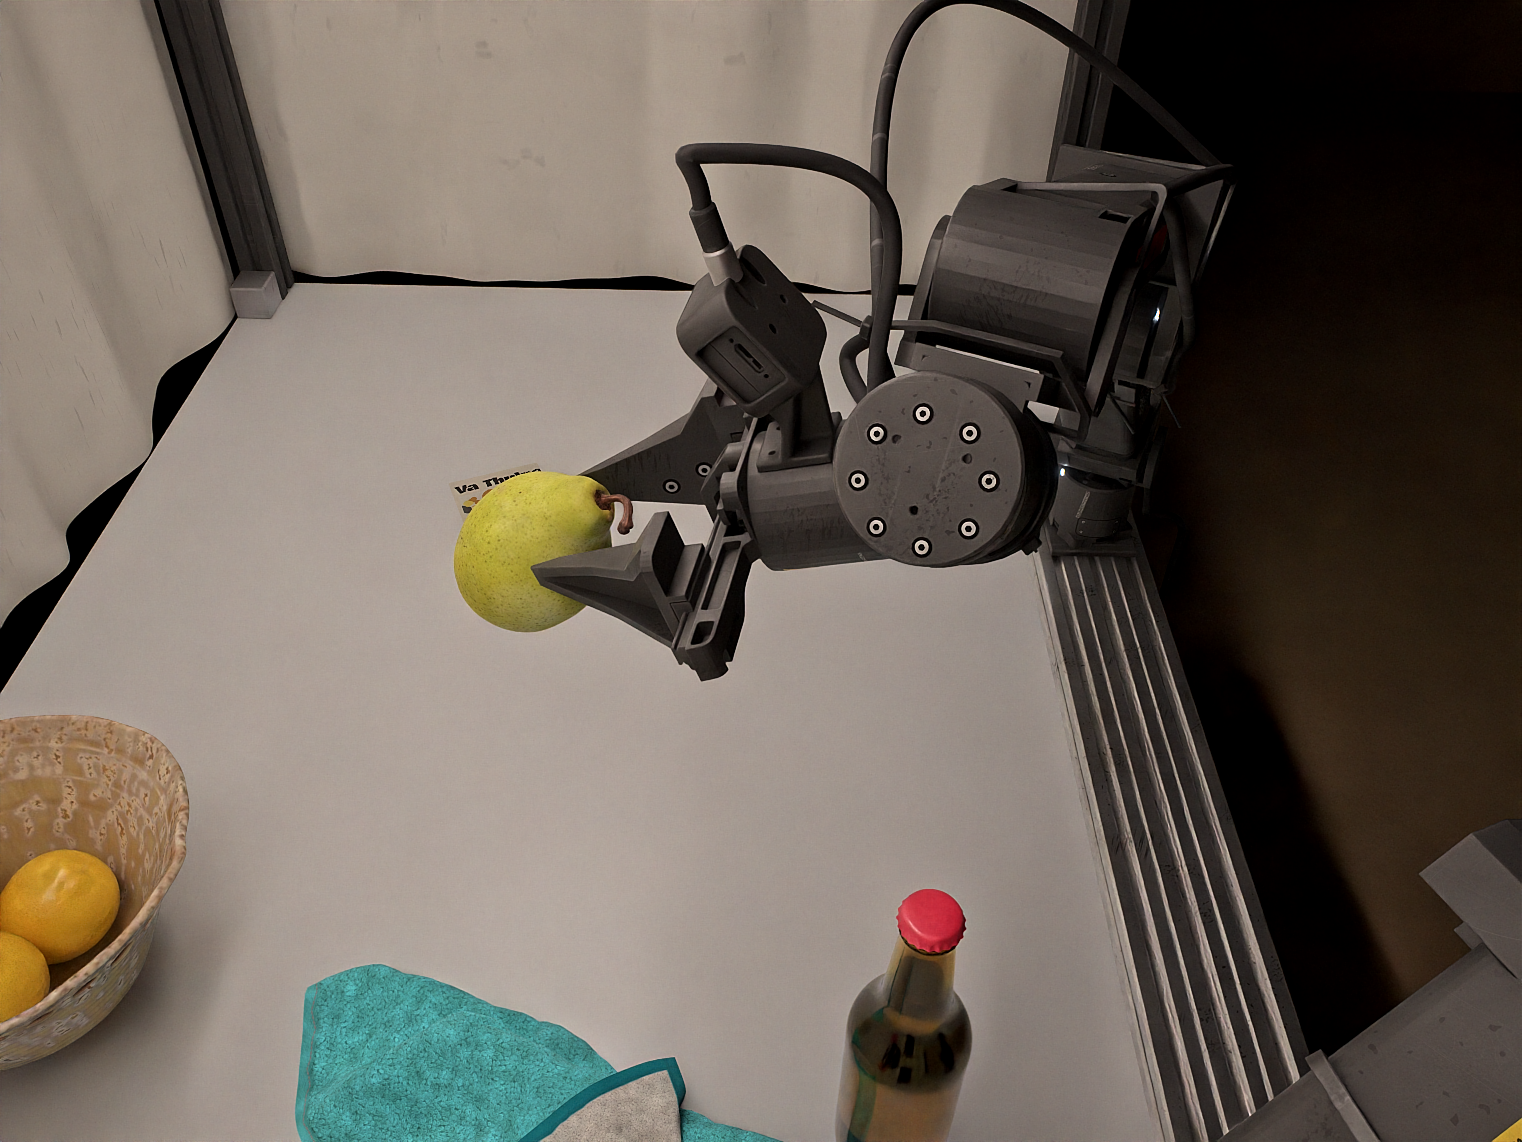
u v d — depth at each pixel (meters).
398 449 1.145
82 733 0.737
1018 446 0.379
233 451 1.138
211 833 0.826
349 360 1.254
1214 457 2.402
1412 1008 0.279
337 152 1.291
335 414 1.184
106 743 0.735
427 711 0.909
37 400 1.000
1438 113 3.699
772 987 0.750
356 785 0.858
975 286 0.435
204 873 0.803
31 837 0.754
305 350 1.266
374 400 1.202
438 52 1.212
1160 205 0.453
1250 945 0.749
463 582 0.530
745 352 0.431
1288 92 3.802
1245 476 2.359
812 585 1.017
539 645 0.961
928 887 0.804
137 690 0.919
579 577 0.505
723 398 0.525
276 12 1.187
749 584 1.016
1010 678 0.943
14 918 0.697
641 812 0.845
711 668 0.447
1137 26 3.708
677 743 0.890
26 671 0.931
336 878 0.802
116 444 1.089
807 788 0.862
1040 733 0.903
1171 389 0.843
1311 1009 1.548
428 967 0.756
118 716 0.900
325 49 1.222
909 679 0.941
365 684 0.927
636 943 0.771
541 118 1.256
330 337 1.285
